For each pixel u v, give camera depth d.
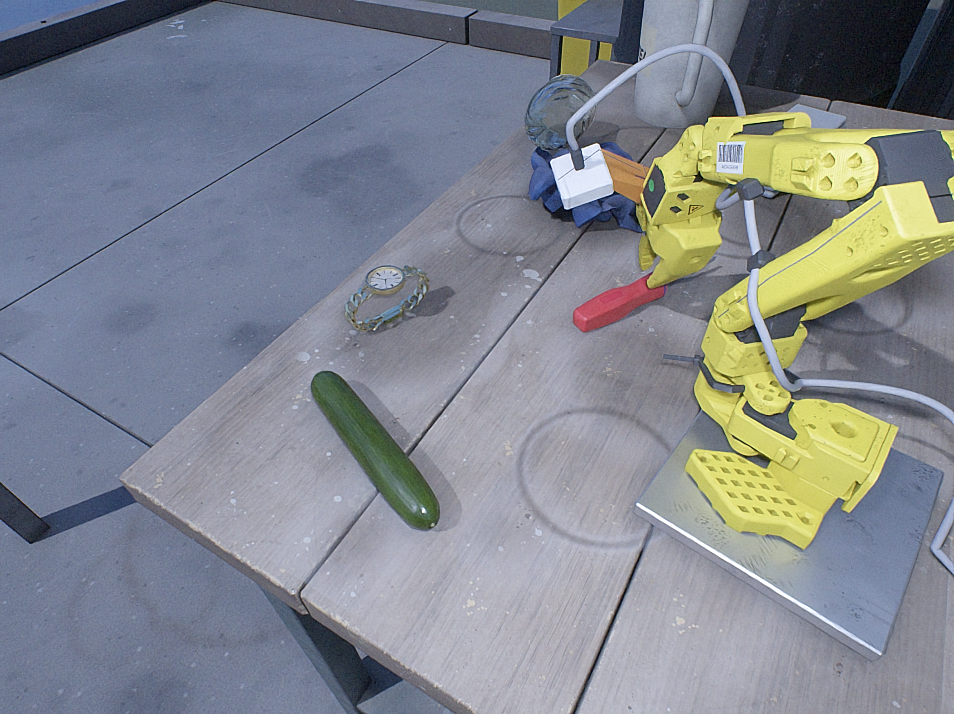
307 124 2.830
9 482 1.479
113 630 1.220
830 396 0.485
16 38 3.407
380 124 2.804
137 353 1.784
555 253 0.630
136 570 1.308
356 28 3.768
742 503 0.386
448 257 0.632
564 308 0.570
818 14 0.978
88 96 3.154
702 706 0.335
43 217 2.333
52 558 1.335
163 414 1.615
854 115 0.830
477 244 0.646
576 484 0.436
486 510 0.423
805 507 0.382
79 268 2.091
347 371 0.521
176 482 0.448
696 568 0.390
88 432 1.581
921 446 0.449
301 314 1.882
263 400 0.501
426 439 0.468
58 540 1.365
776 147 0.291
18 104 3.111
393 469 0.413
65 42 3.624
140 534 1.368
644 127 0.824
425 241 0.653
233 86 3.182
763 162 0.309
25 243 2.211
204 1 4.289
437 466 0.451
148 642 1.201
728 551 0.382
